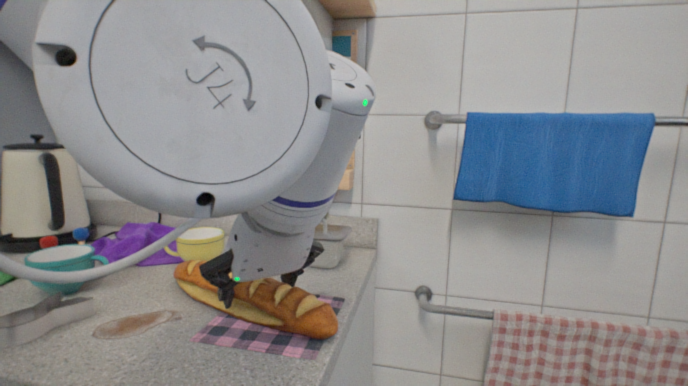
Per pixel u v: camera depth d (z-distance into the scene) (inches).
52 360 16.10
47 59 4.24
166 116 4.68
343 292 23.55
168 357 16.48
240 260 16.63
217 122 4.99
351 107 11.68
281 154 5.50
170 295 22.61
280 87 5.33
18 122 34.90
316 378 15.28
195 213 5.29
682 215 27.53
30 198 29.53
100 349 16.97
